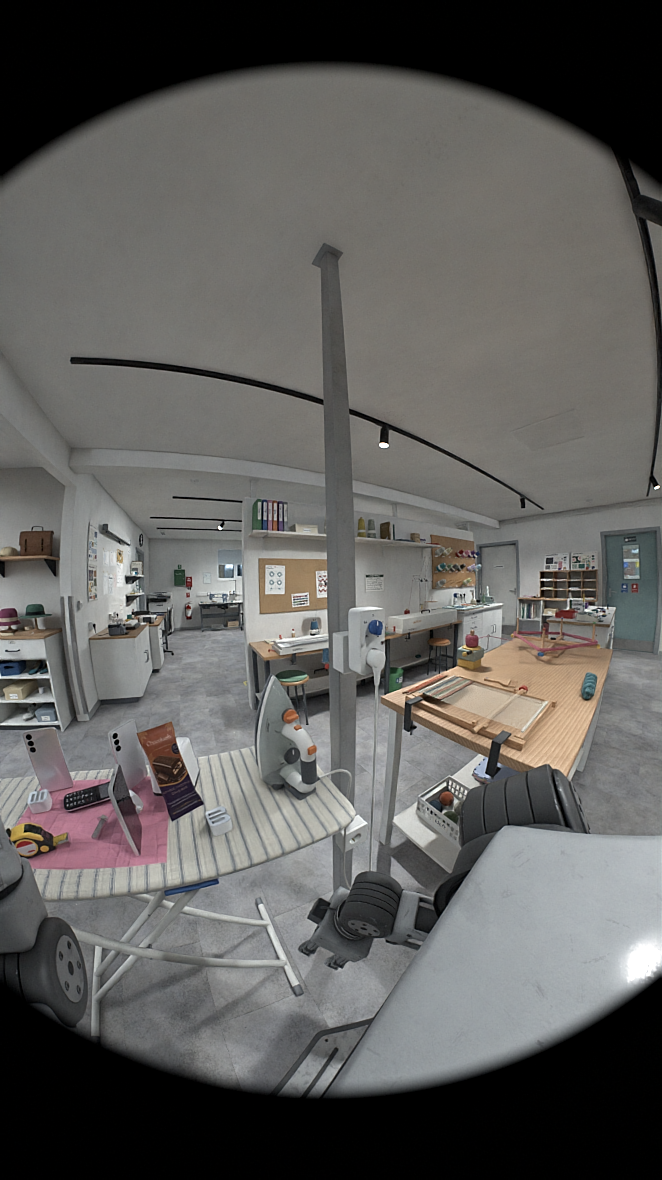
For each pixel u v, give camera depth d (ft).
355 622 1.631
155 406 4.547
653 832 1.524
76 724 5.589
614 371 2.641
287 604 8.818
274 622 8.619
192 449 6.785
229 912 1.879
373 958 1.339
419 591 12.186
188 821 1.198
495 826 0.439
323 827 1.261
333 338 1.865
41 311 1.558
